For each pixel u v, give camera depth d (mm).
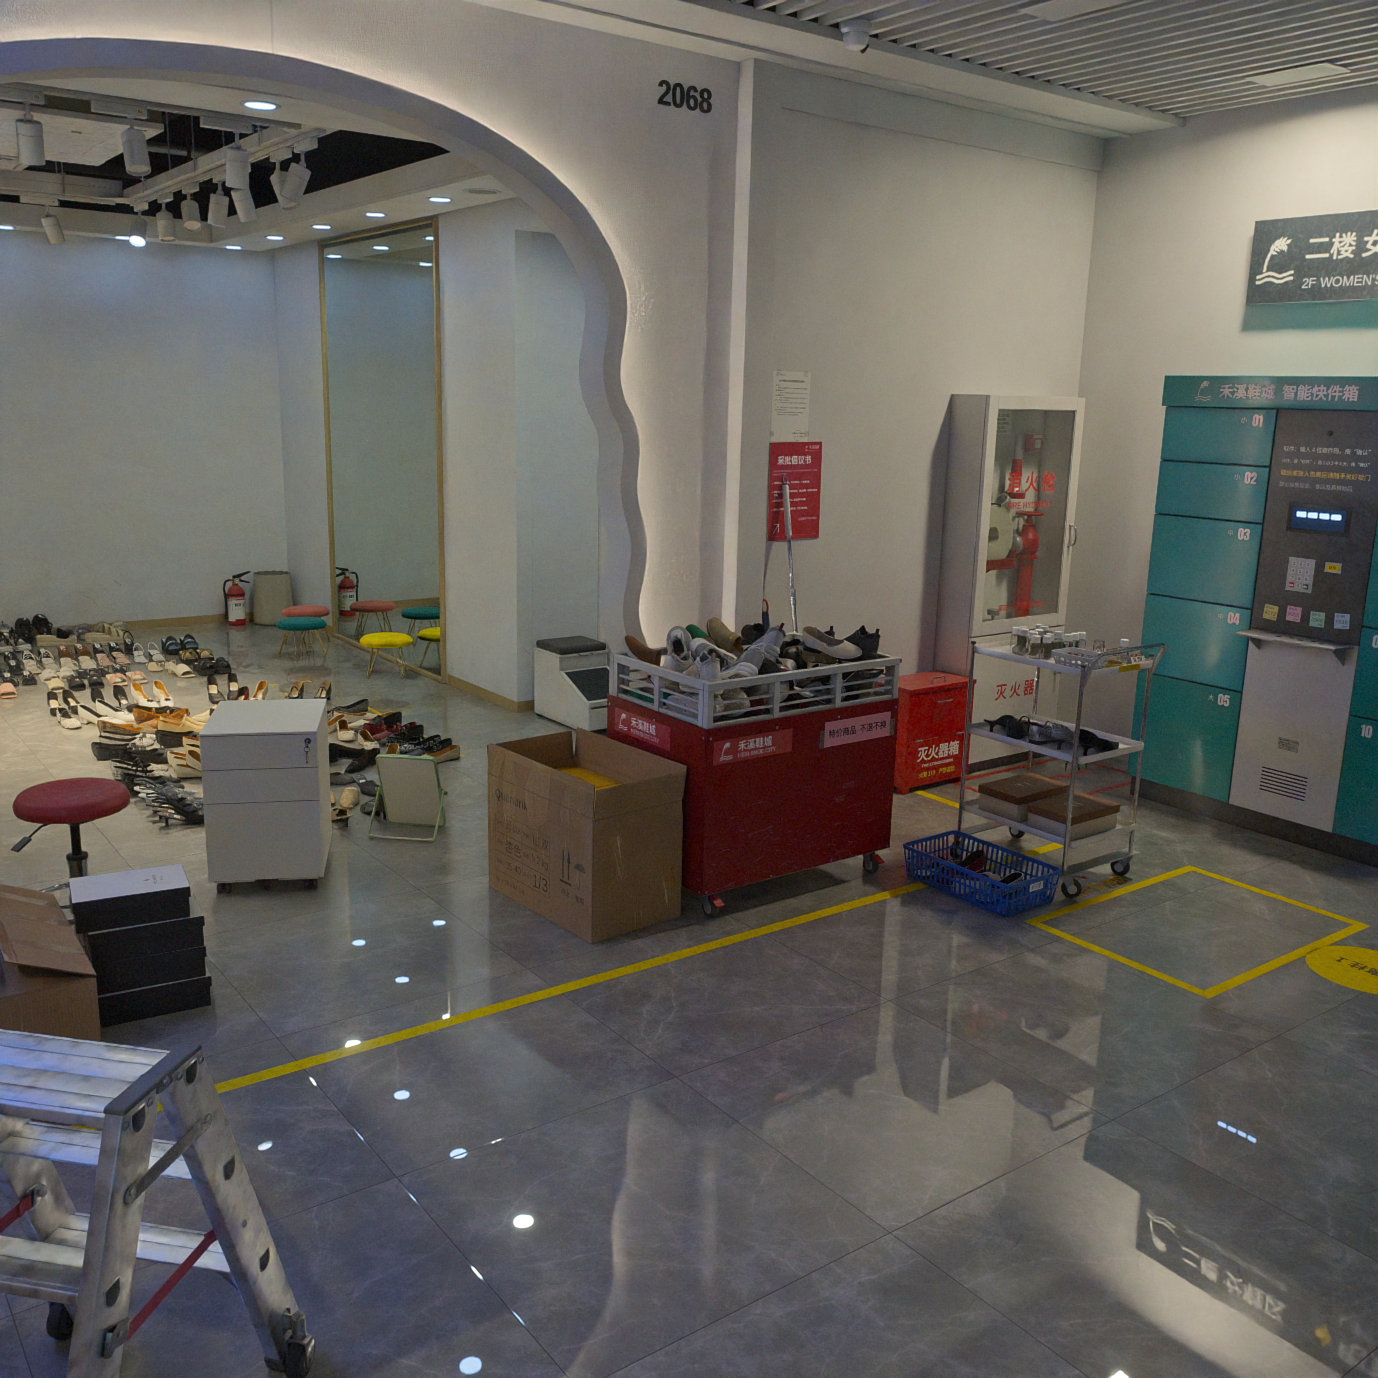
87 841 5092
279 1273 2331
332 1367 2396
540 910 4479
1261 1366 2460
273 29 4008
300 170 5395
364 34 4175
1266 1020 3856
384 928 4346
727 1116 3266
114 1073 1956
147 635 9251
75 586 9161
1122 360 6372
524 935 4320
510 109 4523
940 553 6216
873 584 5985
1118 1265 2738
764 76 5025
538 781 4390
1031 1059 3590
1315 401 5095
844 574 5861
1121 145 6241
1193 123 5933
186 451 9432
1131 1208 2934
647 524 5217
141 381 9157
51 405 8845
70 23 3681
